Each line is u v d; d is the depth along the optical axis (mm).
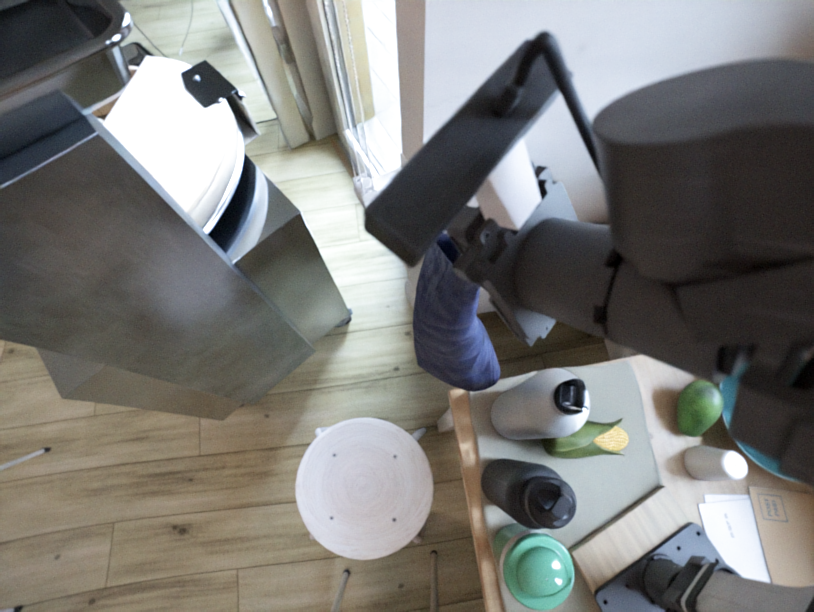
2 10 398
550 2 432
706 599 355
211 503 1224
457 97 560
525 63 132
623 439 553
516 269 206
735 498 561
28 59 369
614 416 612
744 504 556
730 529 544
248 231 746
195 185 647
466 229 201
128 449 1286
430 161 156
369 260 1549
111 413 1333
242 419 1328
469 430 612
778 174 86
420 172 155
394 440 879
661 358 155
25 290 382
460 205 155
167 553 1166
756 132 84
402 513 820
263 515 1211
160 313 564
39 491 1236
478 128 160
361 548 794
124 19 292
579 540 545
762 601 290
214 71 756
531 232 204
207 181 649
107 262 432
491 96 163
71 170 335
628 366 641
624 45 499
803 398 101
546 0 429
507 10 436
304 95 1591
